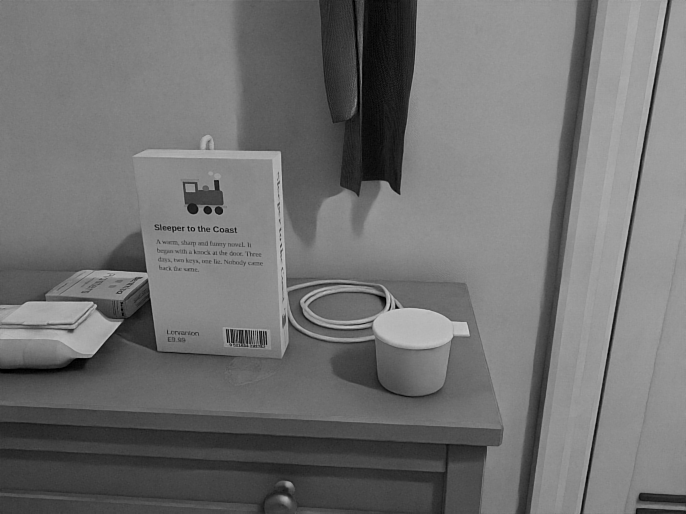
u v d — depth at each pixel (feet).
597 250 2.659
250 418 1.835
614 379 2.945
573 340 2.815
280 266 2.042
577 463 3.072
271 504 1.863
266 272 2.011
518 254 2.763
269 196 1.916
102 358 2.140
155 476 2.020
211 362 2.109
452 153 2.627
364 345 2.212
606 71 2.390
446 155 2.633
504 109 2.544
